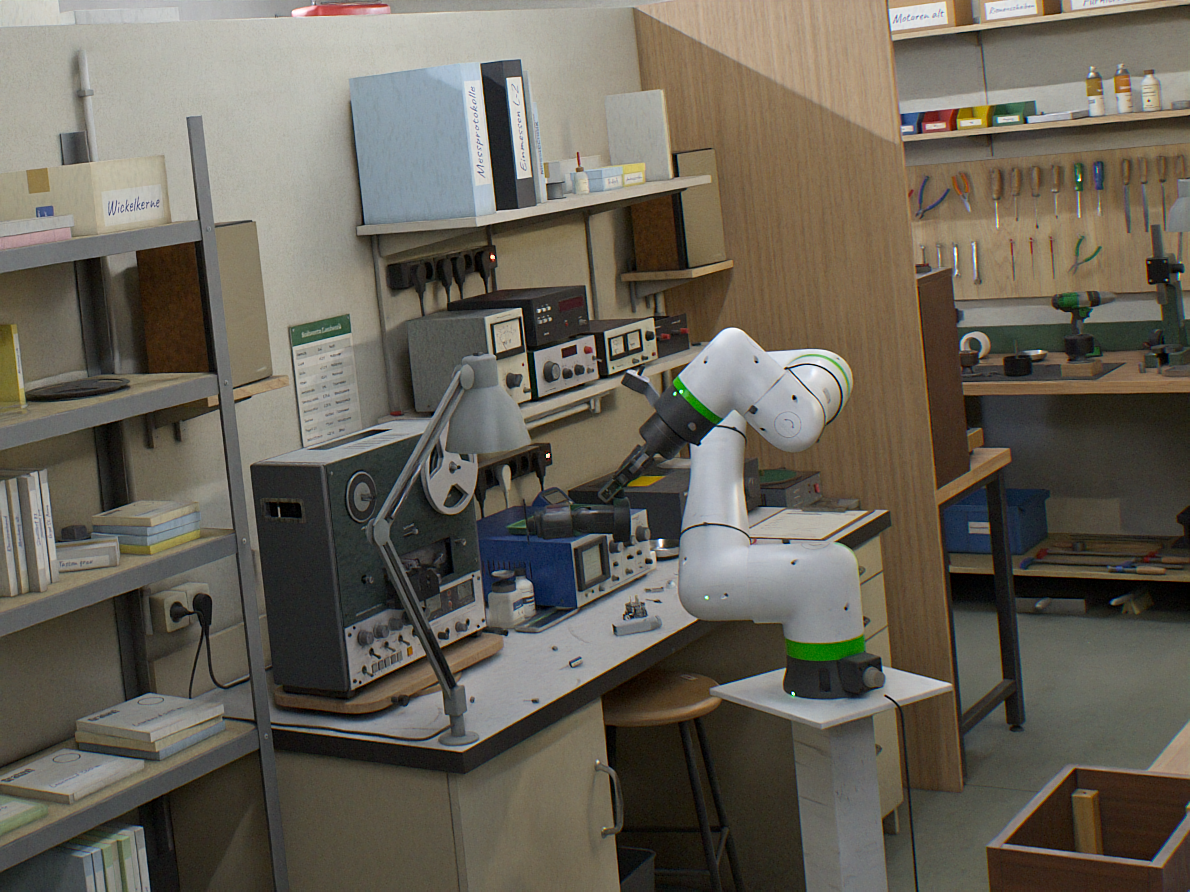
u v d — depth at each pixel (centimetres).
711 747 451.2
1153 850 232.8
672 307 536.4
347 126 432.1
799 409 320.6
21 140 356.6
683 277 505.0
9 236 310.5
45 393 334.2
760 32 512.4
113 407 324.5
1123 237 672.5
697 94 525.6
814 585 335.2
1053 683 574.9
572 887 355.4
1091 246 679.7
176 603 374.5
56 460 358.0
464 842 330.1
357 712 350.5
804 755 342.2
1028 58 689.7
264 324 373.2
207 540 342.0
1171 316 639.2
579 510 336.5
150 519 336.1
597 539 414.2
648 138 490.2
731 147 520.8
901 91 720.6
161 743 334.9
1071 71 680.6
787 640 341.0
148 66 384.0
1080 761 507.5
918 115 699.1
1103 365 647.2
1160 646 596.8
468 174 412.0
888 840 471.5
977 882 439.7
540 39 496.8
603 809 365.3
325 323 420.6
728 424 361.9
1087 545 666.2
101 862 315.8
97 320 366.7
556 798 353.0
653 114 488.7
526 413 419.6
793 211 511.2
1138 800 233.5
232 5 815.2
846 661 332.7
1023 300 699.0
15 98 356.2
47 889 319.0
